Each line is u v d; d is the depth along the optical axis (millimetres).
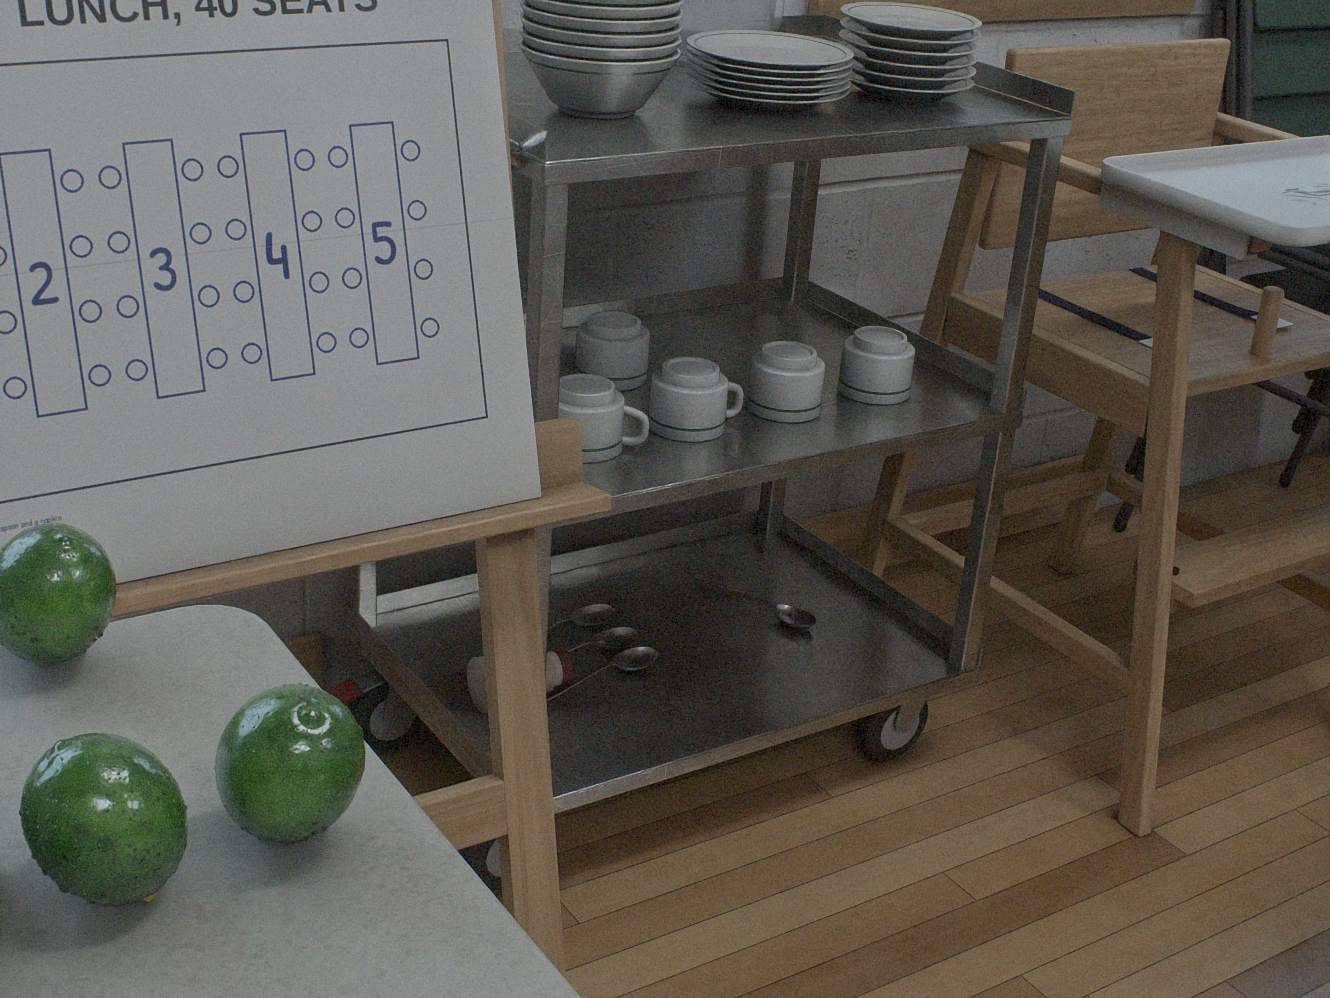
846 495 2496
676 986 1721
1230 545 2020
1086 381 1949
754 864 1911
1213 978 1786
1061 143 1787
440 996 617
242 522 1219
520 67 1791
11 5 1094
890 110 1730
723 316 2123
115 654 809
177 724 760
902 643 2086
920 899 1874
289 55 1198
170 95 1157
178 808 635
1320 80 2559
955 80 1750
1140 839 2002
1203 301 2163
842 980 1747
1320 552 2020
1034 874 1928
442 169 1270
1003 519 2688
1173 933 1849
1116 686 1993
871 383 1885
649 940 1782
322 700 667
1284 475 2957
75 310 1139
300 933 642
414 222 1263
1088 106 2078
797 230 2154
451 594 2108
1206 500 2894
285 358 1222
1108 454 2494
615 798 2005
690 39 1711
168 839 627
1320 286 2501
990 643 2400
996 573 2595
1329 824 2054
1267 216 1753
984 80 1870
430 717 1876
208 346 1191
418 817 712
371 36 1229
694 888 1865
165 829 625
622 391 1878
